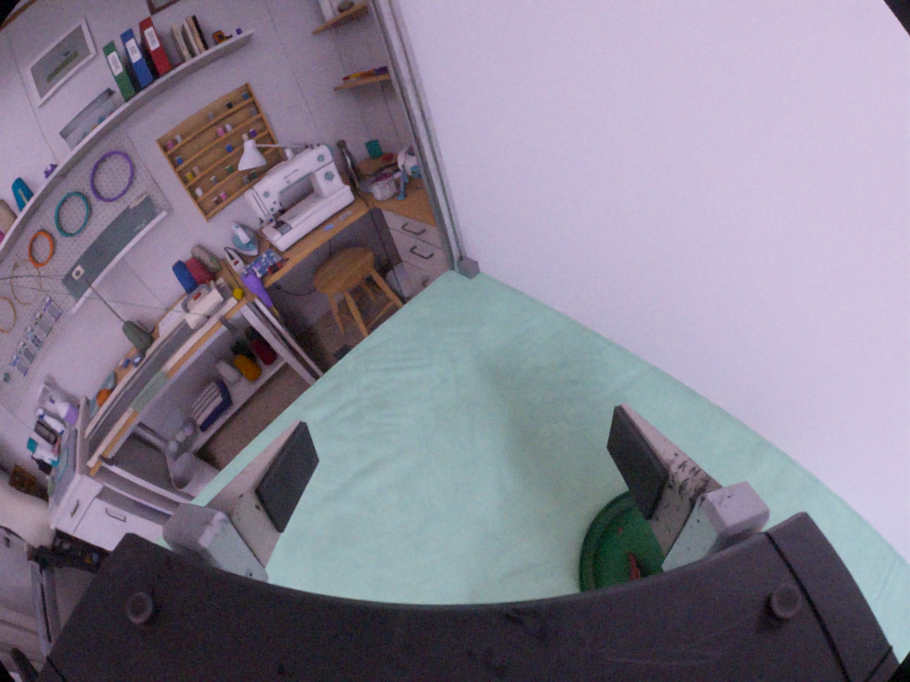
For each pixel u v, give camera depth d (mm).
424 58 445
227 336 1639
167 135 910
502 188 574
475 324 740
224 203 1257
